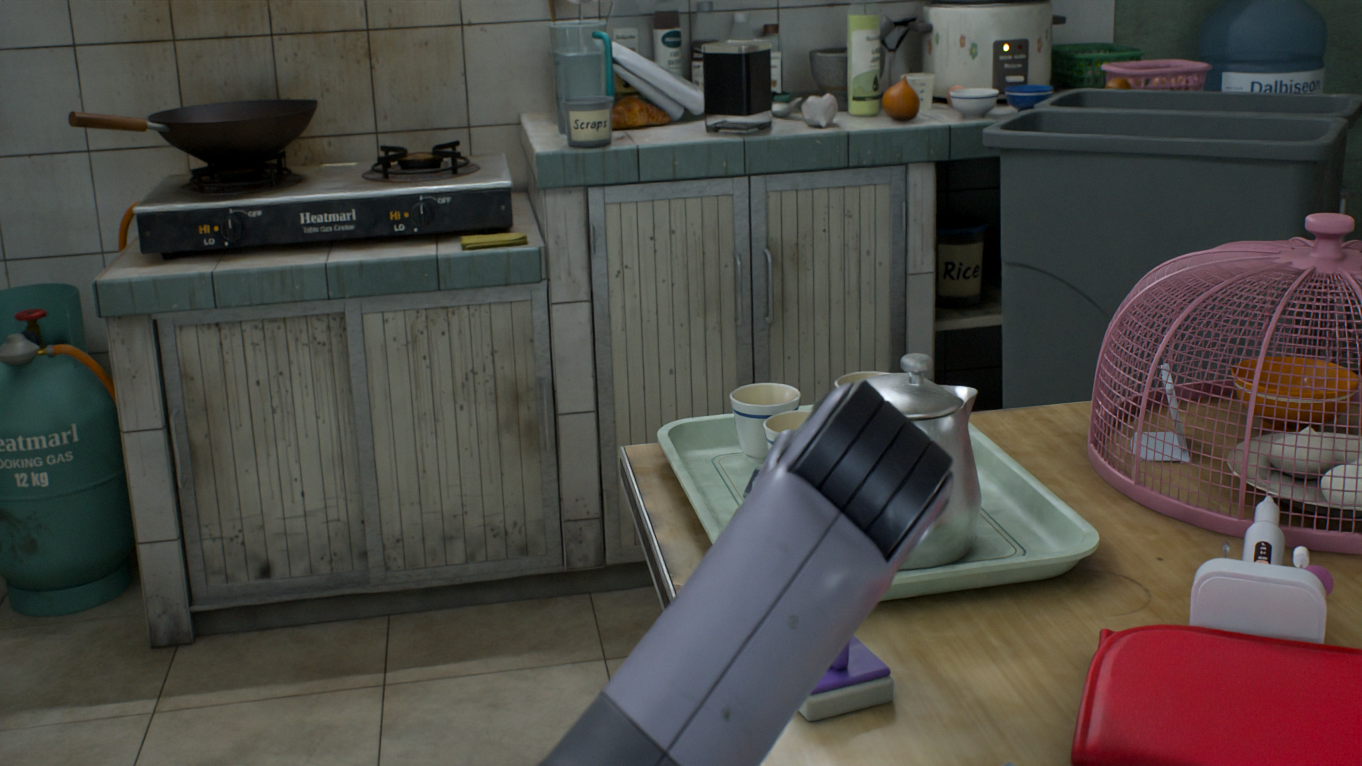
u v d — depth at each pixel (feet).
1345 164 11.484
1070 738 2.807
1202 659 2.856
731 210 8.876
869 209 9.017
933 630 3.247
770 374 9.178
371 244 8.969
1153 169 6.980
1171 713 2.697
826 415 2.078
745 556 1.951
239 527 8.954
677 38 10.041
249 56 9.927
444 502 9.058
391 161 9.581
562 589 9.411
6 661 8.888
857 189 8.973
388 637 8.990
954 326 9.511
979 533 3.701
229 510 8.917
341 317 8.738
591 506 9.198
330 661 8.718
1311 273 3.819
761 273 8.993
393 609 9.256
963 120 9.079
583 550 9.263
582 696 8.202
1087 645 3.153
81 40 9.730
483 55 10.178
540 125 9.667
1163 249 7.051
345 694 8.334
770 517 1.987
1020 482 3.866
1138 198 7.050
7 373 9.170
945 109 9.595
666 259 8.885
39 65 9.725
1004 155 7.379
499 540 9.178
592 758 1.776
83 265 10.088
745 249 8.938
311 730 7.975
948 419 3.460
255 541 8.992
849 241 9.047
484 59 10.186
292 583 9.085
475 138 10.309
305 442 8.890
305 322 8.711
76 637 9.155
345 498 9.020
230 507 8.914
